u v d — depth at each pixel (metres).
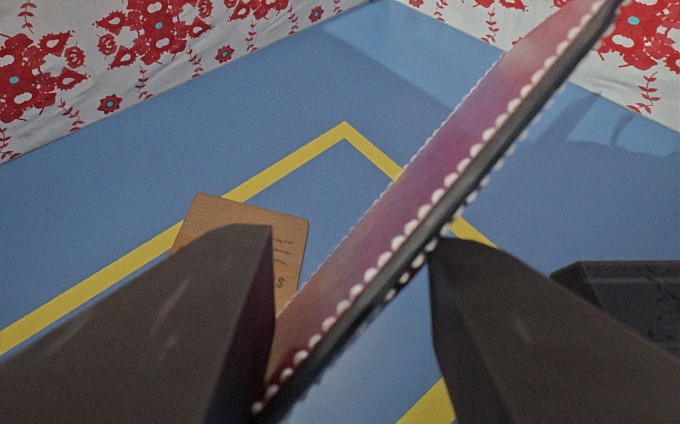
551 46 0.094
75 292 0.451
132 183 0.564
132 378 0.056
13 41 0.546
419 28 0.803
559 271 0.165
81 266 0.475
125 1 0.605
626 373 0.054
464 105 0.132
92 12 0.586
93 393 0.054
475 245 0.089
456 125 0.117
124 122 0.664
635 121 0.571
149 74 0.685
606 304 0.144
